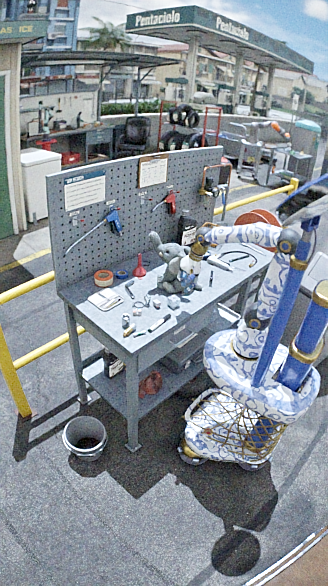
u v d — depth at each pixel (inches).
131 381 54.83
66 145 237.31
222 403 70.59
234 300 119.22
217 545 51.95
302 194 27.01
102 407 78.90
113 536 52.30
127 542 51.59
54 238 53.45
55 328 100.09
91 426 69.01
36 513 53.64
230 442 62.49
